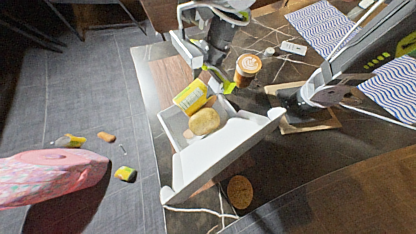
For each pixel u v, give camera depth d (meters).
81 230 0.906
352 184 1.045
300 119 0.417
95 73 1.369
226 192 0.352
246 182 0.339
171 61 0.530
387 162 1.120
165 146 0.395
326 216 0.961
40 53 1.425
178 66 0.521
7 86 1.275
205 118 0.323
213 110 0.340
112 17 1.696
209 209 0.338
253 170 0.376
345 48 0.275
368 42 0.238
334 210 0.977
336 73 0.284
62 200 0.963
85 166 0.859
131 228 0.901
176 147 0.333
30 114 1.186
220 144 0.273
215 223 0.328
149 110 0.441
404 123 0.450
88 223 0.916
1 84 1.280
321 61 0.549
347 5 0.677
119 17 1.705
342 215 0.971
